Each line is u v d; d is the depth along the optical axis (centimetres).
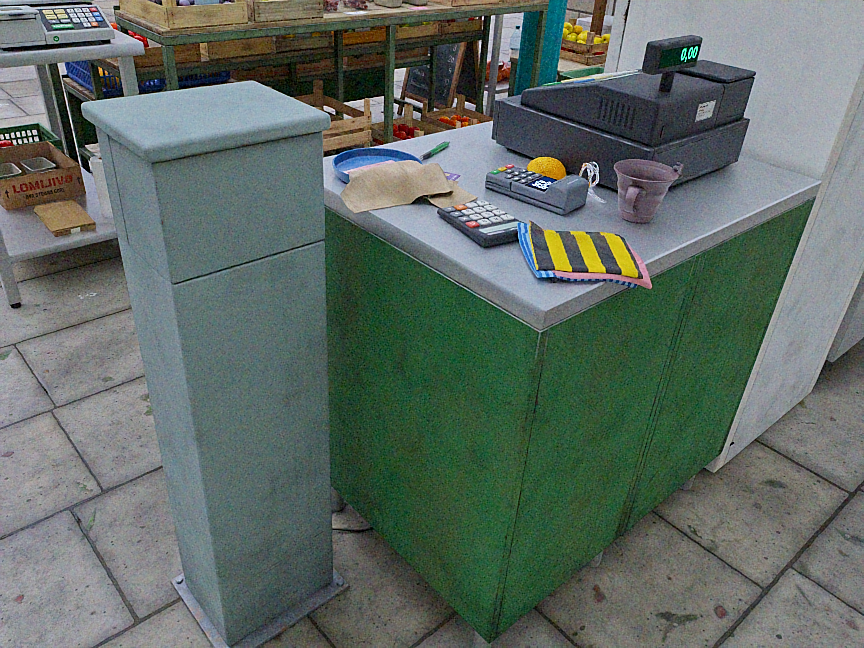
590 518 143.6
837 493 195.5
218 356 111.4
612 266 105.7
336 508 179.2
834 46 140.2
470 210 119.9
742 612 161.5
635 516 162.3
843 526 185.4
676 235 119.9
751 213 130.3
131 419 204.6
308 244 113.9
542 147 143.9
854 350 257.8
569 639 153.2
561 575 146.8
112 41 234.6
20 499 177.5
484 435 116.1
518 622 155.9
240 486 127.4
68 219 261.2
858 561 175.9
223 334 110.1
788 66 147.6
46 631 148.2
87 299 257.7
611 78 136.5
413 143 152.7
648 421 141.7
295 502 139.6
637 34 170.3
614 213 126.4
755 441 211.9
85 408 207.5
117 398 212.1
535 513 124.4
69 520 172.8
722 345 150.8
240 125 97.5
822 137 147.0
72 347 232.4
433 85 429.5
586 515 141.3
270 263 110.2
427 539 141.8
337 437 158.0
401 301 121.9
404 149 149.1
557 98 138.7
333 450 161.7
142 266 107.8
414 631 152.7
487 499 121.4
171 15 237.0
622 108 128.6
